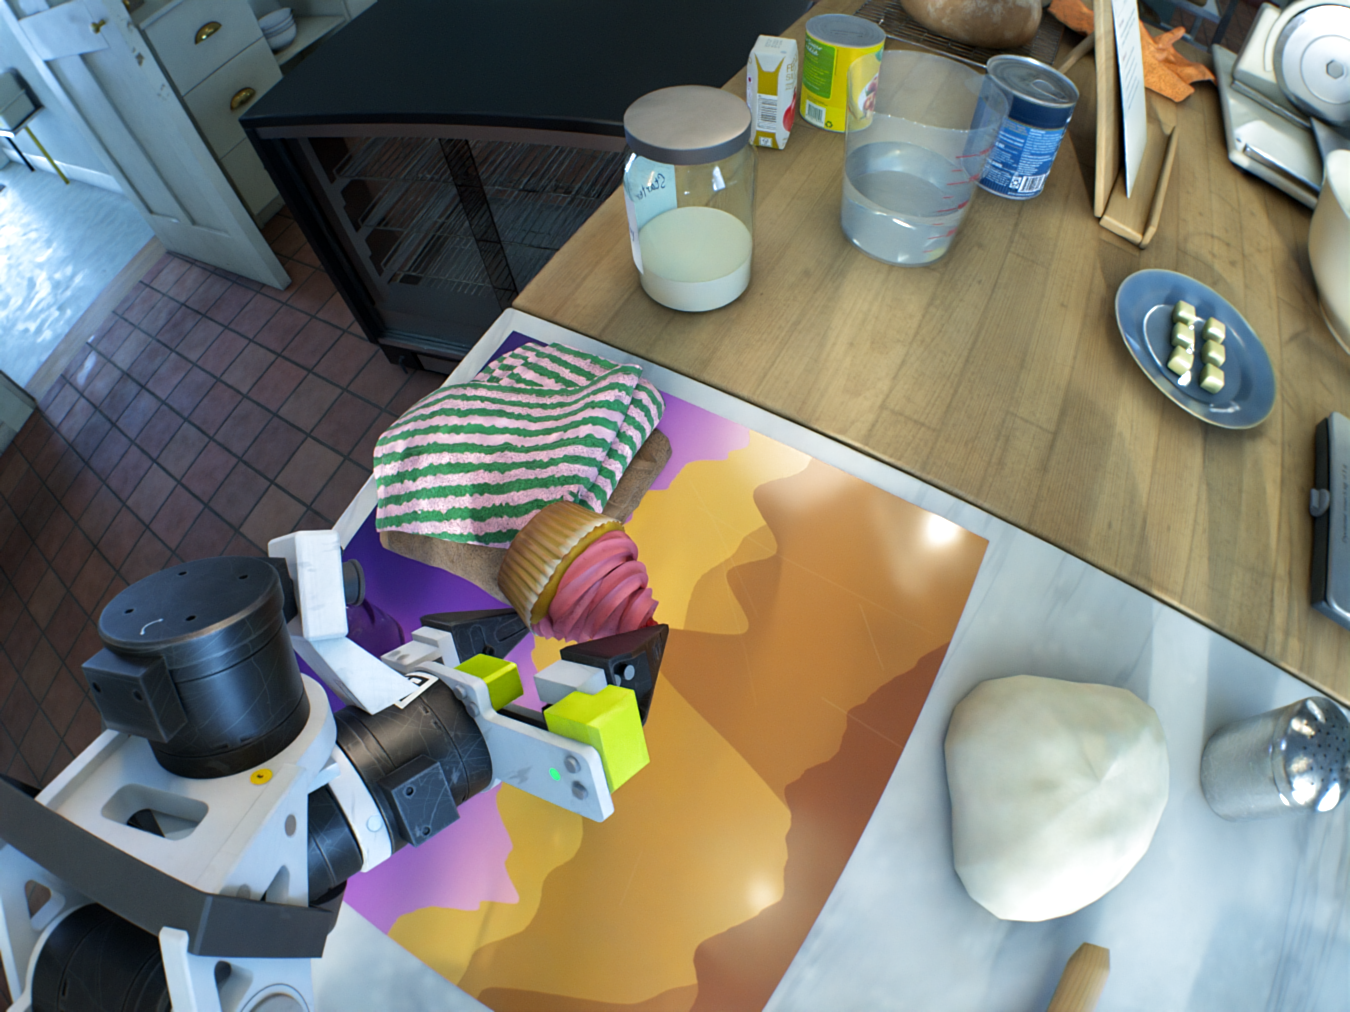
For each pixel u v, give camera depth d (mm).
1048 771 298
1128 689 368
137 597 161
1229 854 314
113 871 109
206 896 109
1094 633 386
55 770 1241
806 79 574
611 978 323
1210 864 313
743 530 430
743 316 505
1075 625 389
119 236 2139
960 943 317
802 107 610
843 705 381
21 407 1717
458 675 239
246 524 1496
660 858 351
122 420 1688
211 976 108
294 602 202
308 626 202
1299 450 429
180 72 1395
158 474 1587
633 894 343
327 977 324
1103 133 467
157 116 1223
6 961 103
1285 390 454
